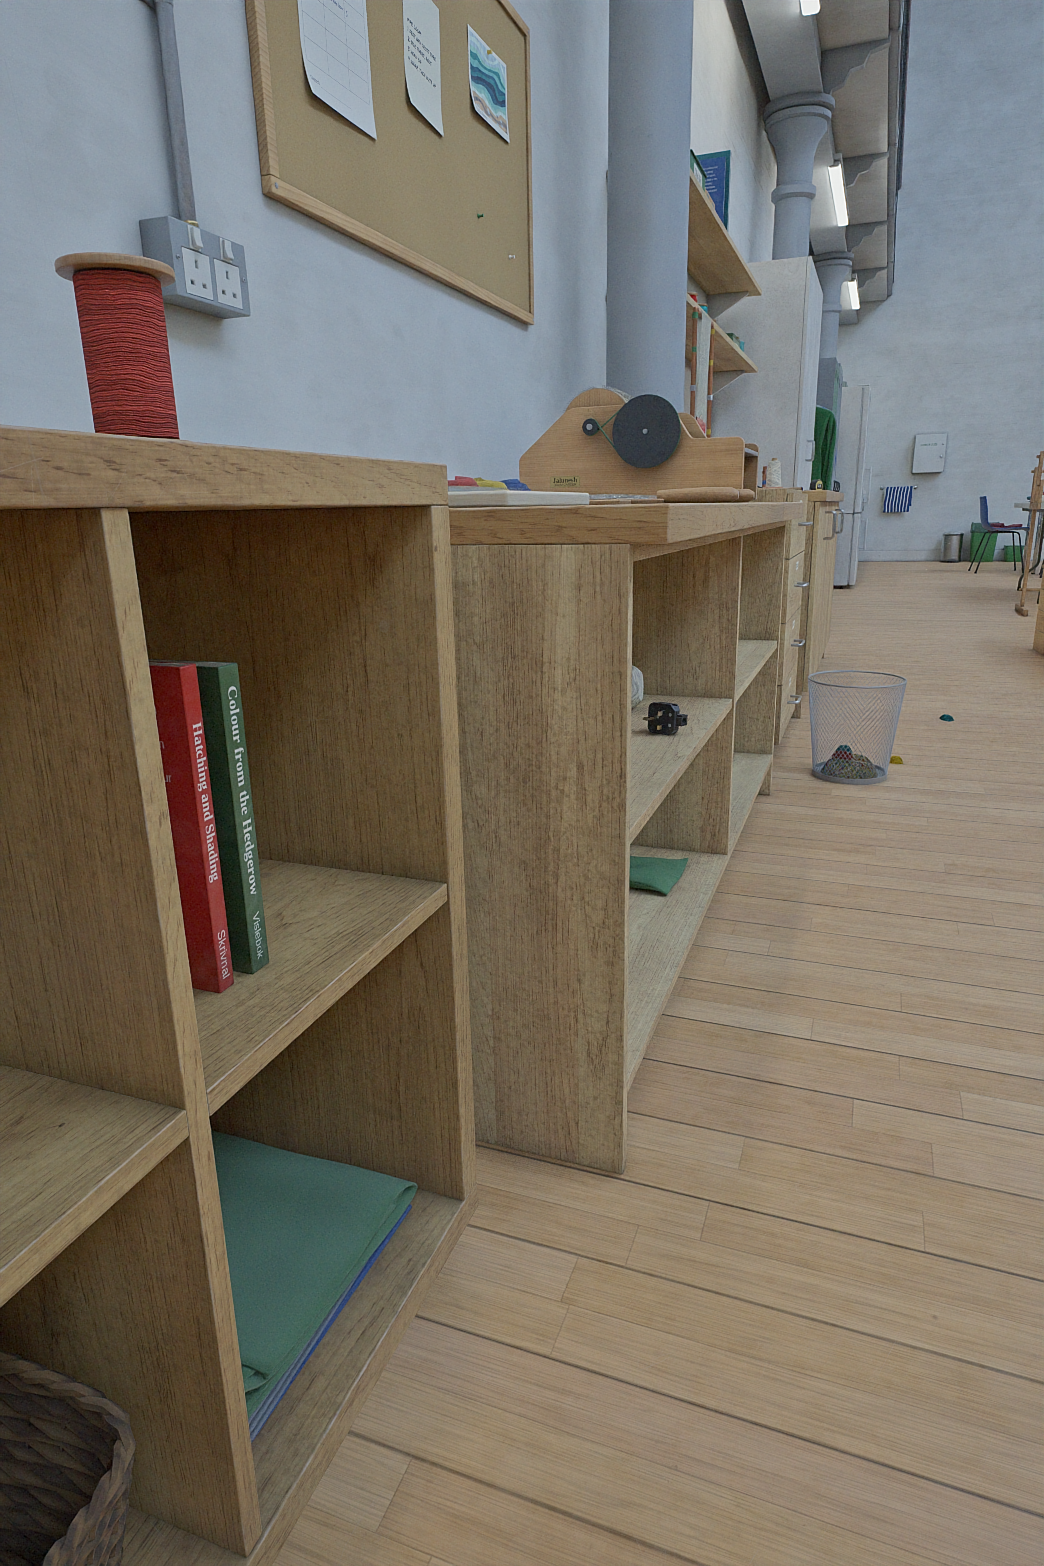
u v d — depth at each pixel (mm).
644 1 2254
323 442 1522
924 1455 785
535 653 976
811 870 2027
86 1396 589
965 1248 998
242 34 1270
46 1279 638
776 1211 1054
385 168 1615
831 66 5206
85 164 1046
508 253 2141
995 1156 1136
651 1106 1241
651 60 2283
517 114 2128
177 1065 535
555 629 961
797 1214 1049
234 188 1277
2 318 964
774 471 4539
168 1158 559
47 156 1000
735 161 4820
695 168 2938
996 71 10650
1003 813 2369
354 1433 812
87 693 483
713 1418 818
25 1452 617
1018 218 10930
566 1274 973
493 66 1988
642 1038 1187
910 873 2000
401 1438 807
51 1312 646
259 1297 797
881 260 9715
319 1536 733
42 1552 621
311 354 1473
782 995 1514
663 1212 1055
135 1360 626
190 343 1220
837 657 4810
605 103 2754
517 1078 1133
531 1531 732
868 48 5126
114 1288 613
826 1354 877
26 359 994
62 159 1018
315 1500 759
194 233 1142
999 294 11185
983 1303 930
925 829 2265
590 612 943
